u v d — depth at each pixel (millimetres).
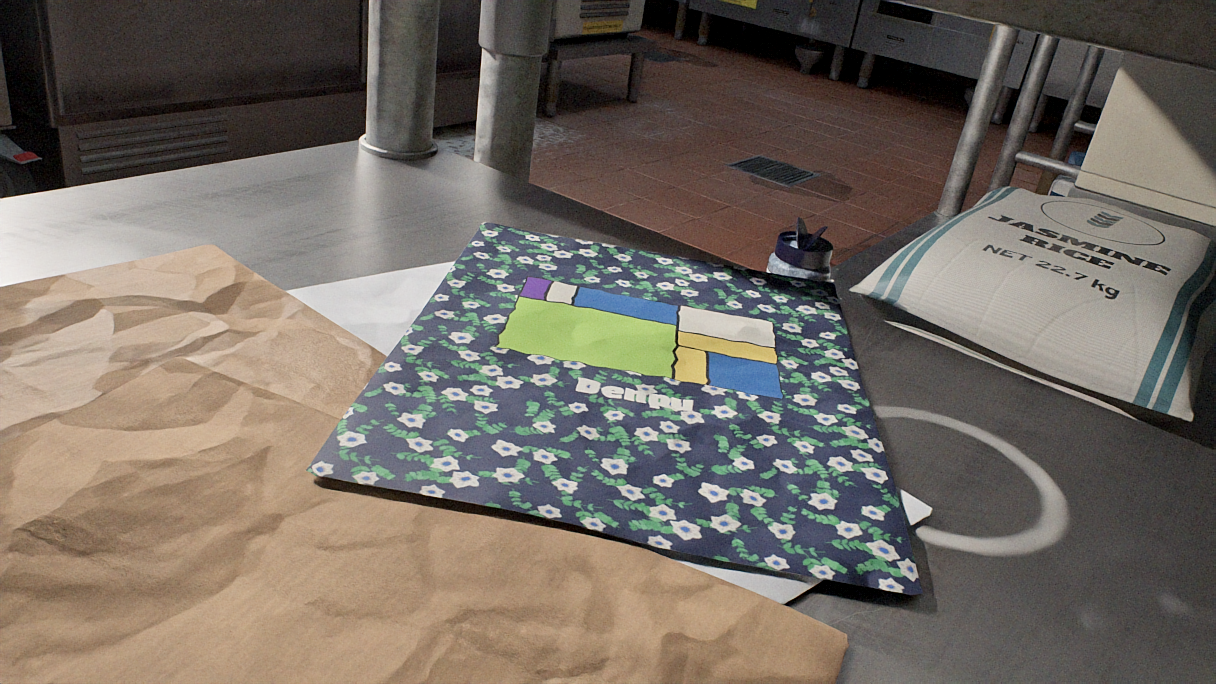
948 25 3588
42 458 278
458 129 2536
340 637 233
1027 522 329
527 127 665
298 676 221
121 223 441
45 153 1949
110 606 233
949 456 361
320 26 1960
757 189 2440
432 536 270
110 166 1770
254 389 323
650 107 3082
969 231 1264
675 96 3274
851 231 2243
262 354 349
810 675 246
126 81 1683
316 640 231
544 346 388
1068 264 1198
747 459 334
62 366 326
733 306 454
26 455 279
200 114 1878
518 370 366
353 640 233
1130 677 267
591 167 2399
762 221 2217
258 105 1975
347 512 275
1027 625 281
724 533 294
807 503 314
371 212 498
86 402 309
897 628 272
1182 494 361
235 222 461
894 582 283
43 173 1853
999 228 1293
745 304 458
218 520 265
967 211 1378
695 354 402
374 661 228
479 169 588
